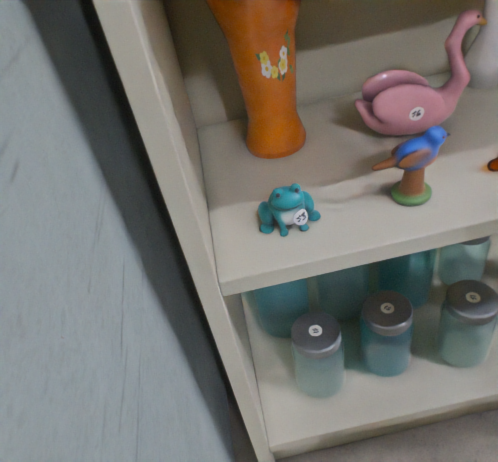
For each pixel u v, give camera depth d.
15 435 0.179
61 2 0.374
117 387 0.303
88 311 0.282
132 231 0.438
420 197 0.476
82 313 0.272
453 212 0.463
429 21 0.630
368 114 0.550
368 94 0.560
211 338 0.851
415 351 0.758
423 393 0.704
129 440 0.303
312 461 0.773
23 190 0.232
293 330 0.675
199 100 0.652
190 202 0.380
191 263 0.424
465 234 0.455
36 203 0.244
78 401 0.241
